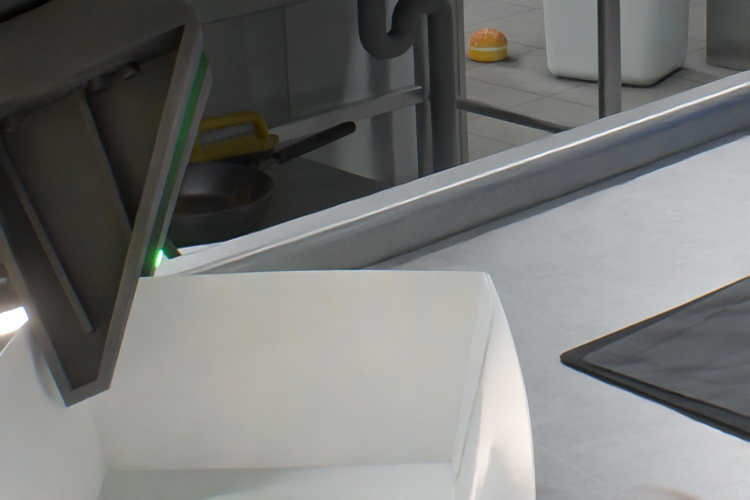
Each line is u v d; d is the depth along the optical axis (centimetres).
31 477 39.8
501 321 42.8
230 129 301.6
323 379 45.4
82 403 44.5
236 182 261.3
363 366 45.4
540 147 66.7
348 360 45.4
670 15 402.5
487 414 41.8
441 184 62.7
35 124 43.8
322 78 314.9
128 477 44.6
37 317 42.0
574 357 51.8
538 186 65.4
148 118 44.3
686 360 51.1
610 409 48.7
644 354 51.7
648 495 43.8
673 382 49.7
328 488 44.1
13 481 38.8
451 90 303.3
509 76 412.5
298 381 45.3
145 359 45.1
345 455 45.3
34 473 40.1
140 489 43.9
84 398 42.3
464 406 44.7
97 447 44.7
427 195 61.8
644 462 45.6
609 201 65.5
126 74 43.7
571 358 51.8
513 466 37.3
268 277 45.5
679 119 71.0
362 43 290.9
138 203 43.8
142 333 45.1
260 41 303.7
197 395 45.1
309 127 304.8
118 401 45.0
